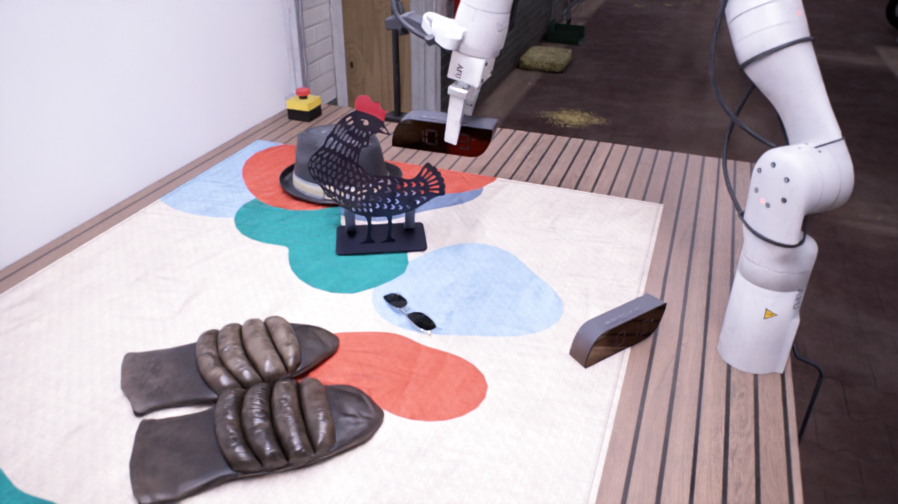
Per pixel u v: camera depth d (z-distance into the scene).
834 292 2.636
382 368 0.994
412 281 1.193
